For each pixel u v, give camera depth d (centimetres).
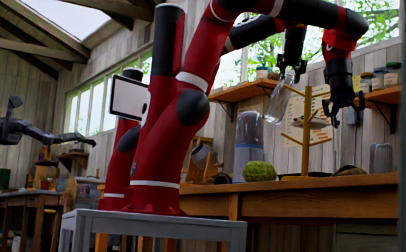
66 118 761.8
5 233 662.4
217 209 261.6
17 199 627.6
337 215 195.3
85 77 697.0
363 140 287.4
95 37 658.6
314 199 206.3
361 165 286.2
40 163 768.3
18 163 773.3
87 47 692.2
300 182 207.8
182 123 172.0
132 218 154.6
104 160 600.4
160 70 177.4
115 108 247.4
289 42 247.4
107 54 639.3
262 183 227.6
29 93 789.2
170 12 180.1
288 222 315.2
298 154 329.5
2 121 563.5
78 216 151.7
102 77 658.8
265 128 360.9
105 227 153.0
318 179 199.7
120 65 609.9
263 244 346.0
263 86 349.0
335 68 207.8
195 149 379.5
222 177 288.5
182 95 177.1
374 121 282.8
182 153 173.6
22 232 586.5
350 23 198.5
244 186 238.1
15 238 643.1
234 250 159.2
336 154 302.6
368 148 283.7
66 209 485.8
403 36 51.5
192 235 157.6
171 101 176.4
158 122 173.4
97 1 519.2
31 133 549.4
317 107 320.8
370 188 184.2
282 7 192.3
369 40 999.5
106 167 592.4
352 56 302.4
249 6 190.8
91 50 691.6
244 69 402.2
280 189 217.5
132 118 253.7
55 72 805.1
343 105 206.2
